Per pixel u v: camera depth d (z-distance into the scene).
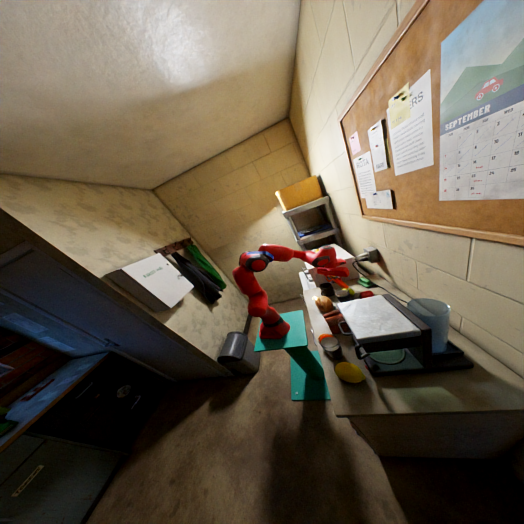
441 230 0.450
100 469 1.174
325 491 0.848
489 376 0.476
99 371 1.447
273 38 0.681
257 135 1.447
